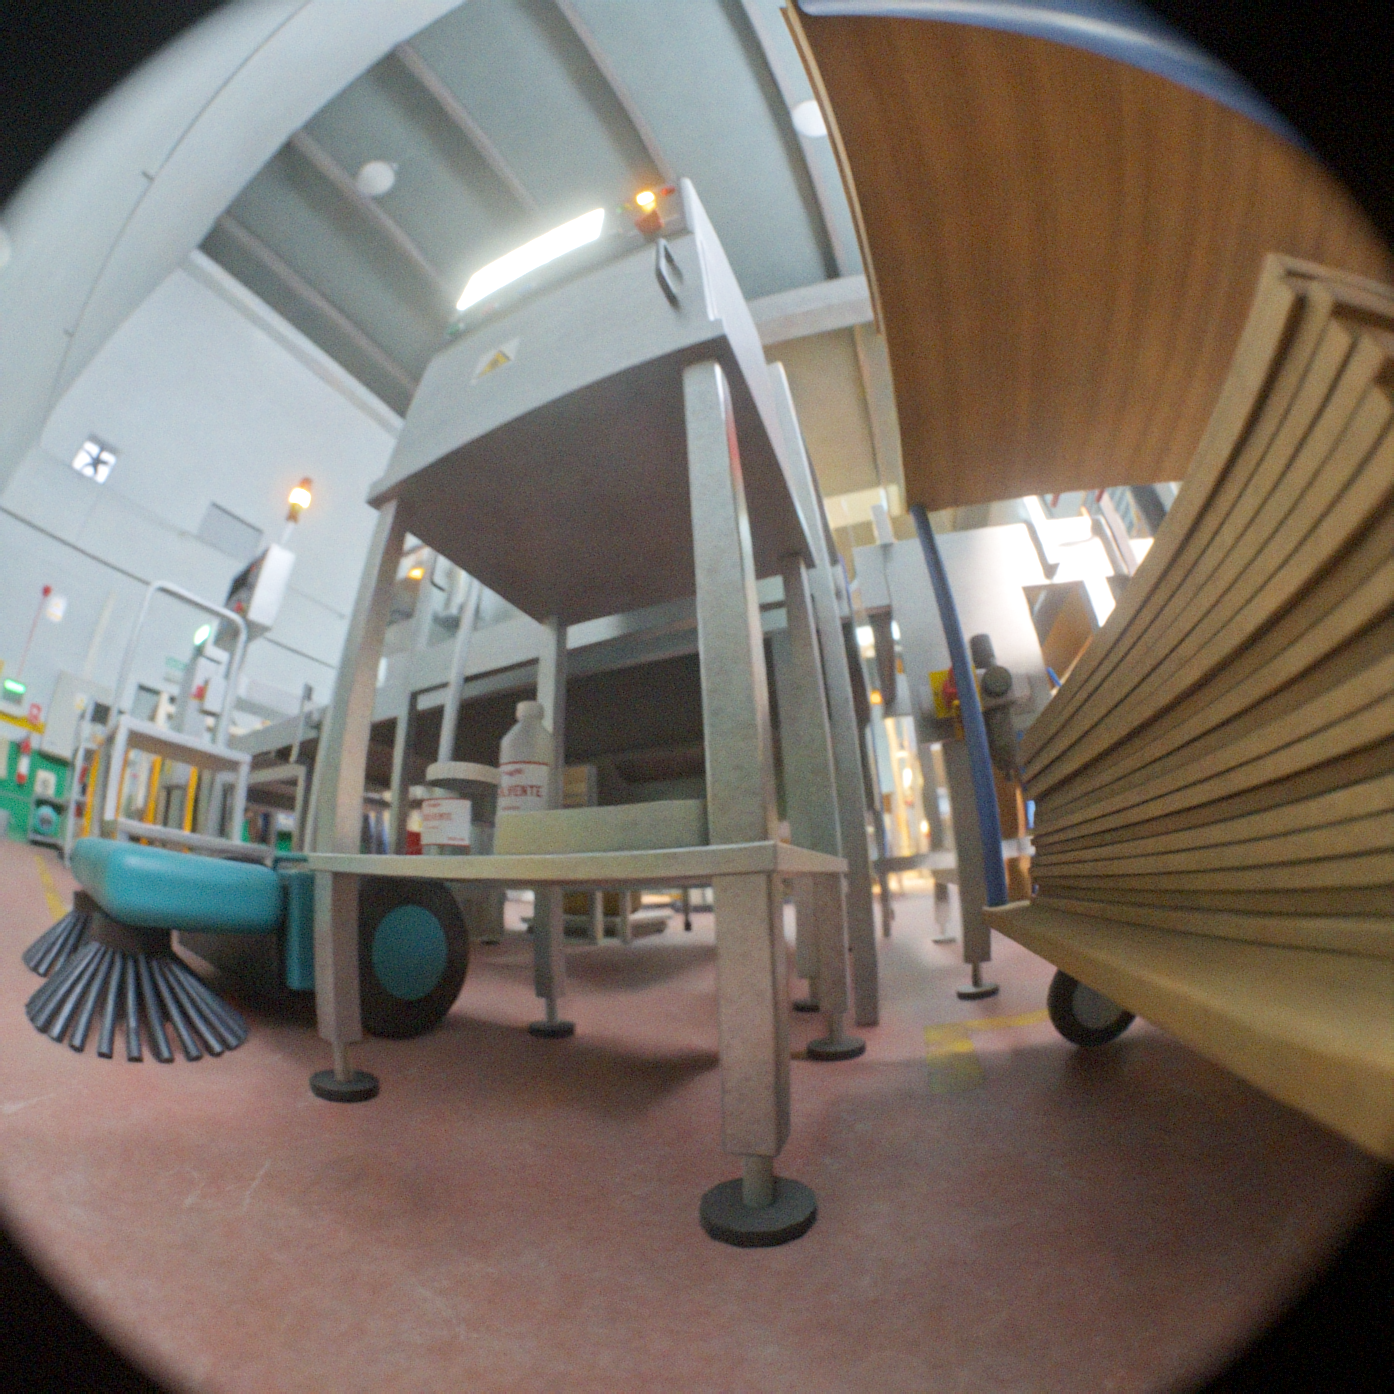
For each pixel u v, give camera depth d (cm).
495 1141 29.2
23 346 104.5
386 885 55.1
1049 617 90.3
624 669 106.2
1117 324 29.9
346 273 510.7
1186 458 43.2
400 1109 31.9
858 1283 13.5
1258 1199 6.8
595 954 148.1
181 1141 16.3
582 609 77.0
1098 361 34.6
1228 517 10.1
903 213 25.6
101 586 358.2
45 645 290.2
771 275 613.4
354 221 432.9
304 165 318.1
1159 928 17.2
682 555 65.3
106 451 345.0
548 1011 61.6
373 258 501.6
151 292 324.4
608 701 123.2
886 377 791.9
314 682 663.8
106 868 28.7
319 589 682.8
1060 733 33.4
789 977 97.6
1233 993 7.4
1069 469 50.2
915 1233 16.4
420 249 510.2
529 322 49.9
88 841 39.5
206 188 206.9
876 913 241.3
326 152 313.5
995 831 47.1
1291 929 8.0
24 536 250.6
